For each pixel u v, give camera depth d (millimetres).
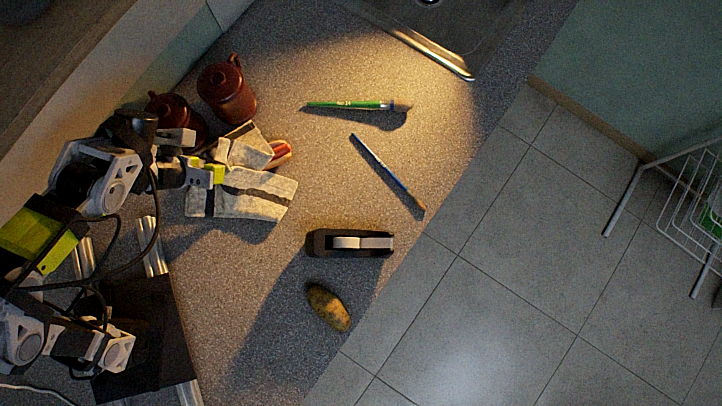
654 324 1612
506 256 1669
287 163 811
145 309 713
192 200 788
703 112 1305
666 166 1668
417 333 1612
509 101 836
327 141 820
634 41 1259
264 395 729
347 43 861
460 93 839
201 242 782
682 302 1628
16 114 345
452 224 1693
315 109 833
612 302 1631
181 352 708
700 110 1307
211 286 766
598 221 1696
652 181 1729
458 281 1650
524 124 1776
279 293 764
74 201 452
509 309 1628
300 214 792
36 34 360
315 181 804
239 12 861
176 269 772
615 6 1194
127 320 688
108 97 701
